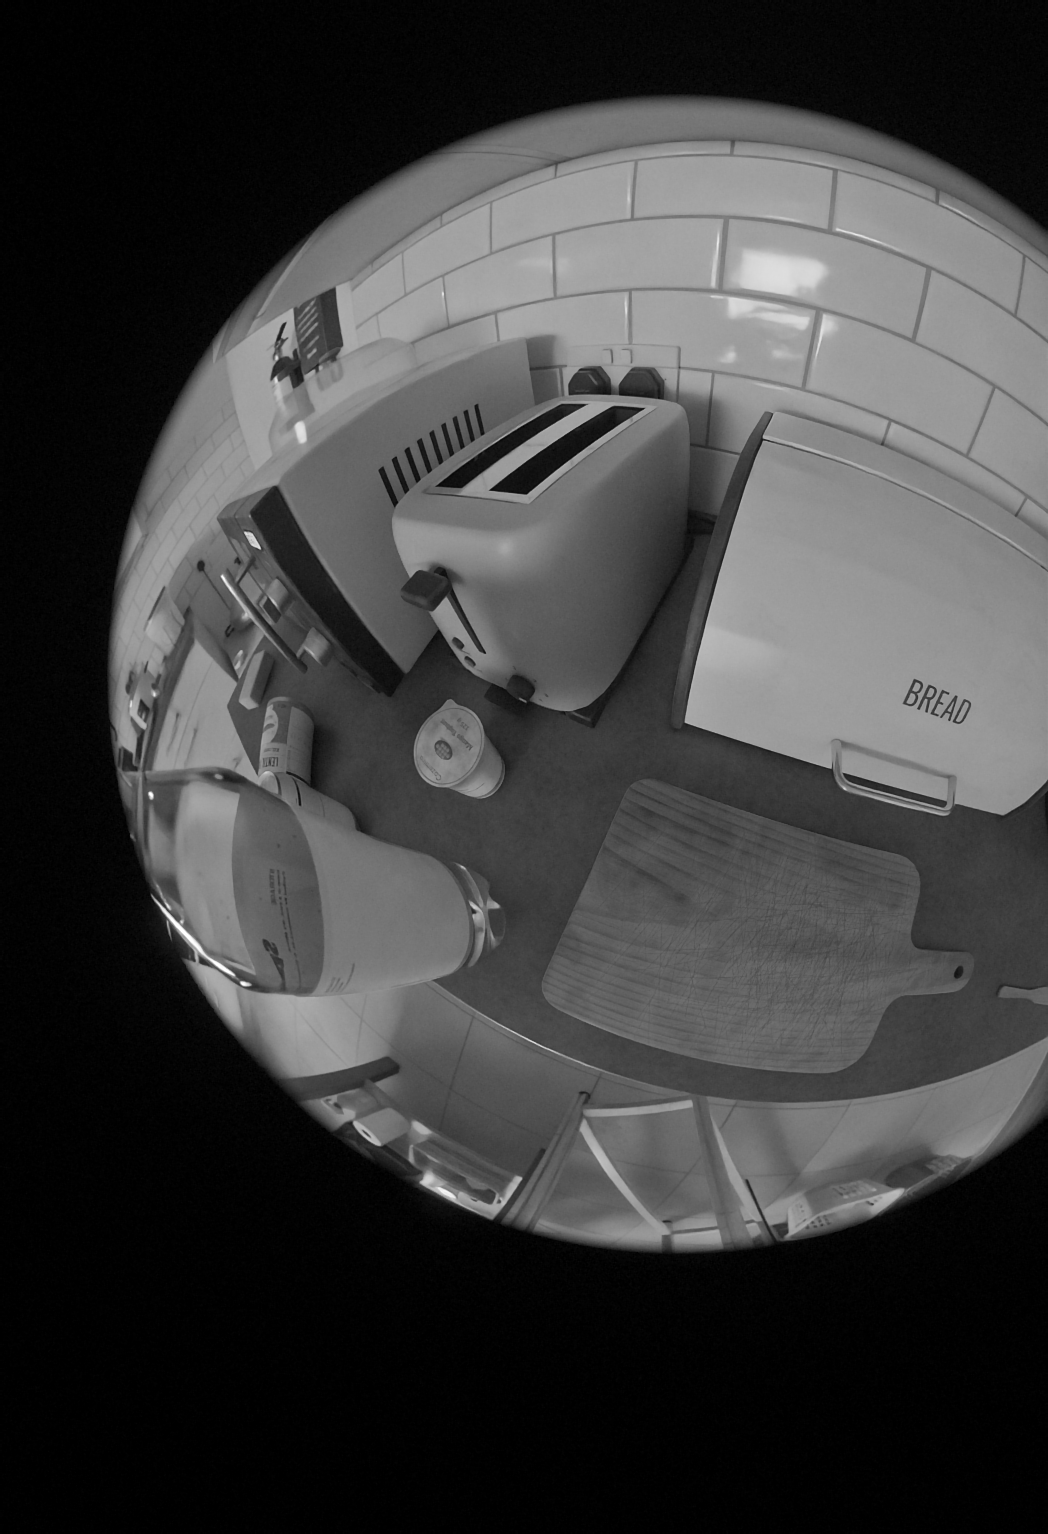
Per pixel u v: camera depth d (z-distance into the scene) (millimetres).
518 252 190
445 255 166
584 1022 183
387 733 295
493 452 233
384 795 262
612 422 279
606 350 305
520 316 279
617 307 265
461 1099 439
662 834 254
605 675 295
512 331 298
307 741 249
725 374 316
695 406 359
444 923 137
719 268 205
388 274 158
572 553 190
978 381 197
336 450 149
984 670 206
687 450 291
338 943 61
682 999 188
